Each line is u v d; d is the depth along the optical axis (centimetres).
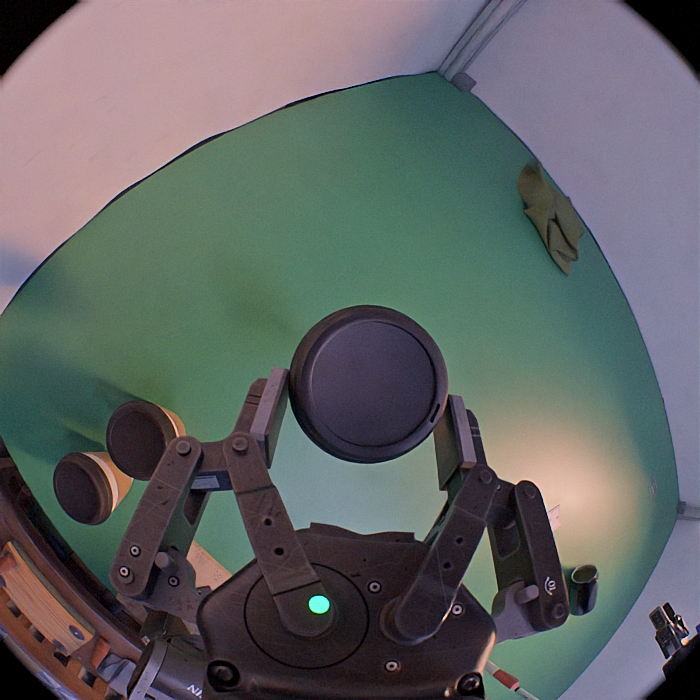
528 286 48.6
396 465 38.3
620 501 51.9
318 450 36.0
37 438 25.8
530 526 9.1
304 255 38.6
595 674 41.5
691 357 49.1
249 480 9.4
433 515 38.8
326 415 12.6
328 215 40.2
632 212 46.2
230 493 32.6
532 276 49.3
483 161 50.7
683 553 52.5
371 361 12.9
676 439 62.7
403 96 48.2
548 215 47.8
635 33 13.3
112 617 59.3
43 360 27.4
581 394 49.7
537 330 47.8
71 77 11.5
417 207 44.3
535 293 48.9
